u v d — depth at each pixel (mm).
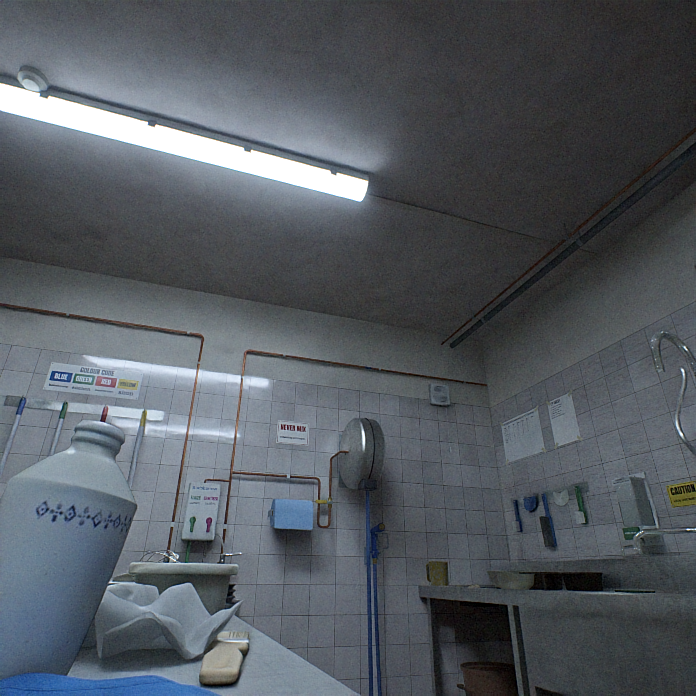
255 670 320
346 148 2118
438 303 3311
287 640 2501
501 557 3099
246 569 2581
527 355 3267
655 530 1928
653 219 2466
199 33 1672
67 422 2599
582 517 2558
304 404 3102
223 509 2671
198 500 2556
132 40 1695
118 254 2836
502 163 2186
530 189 2331
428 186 2320
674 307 2279
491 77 1810
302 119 1985
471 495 3219
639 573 2218
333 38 1684
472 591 2322
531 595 1942
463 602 2711
